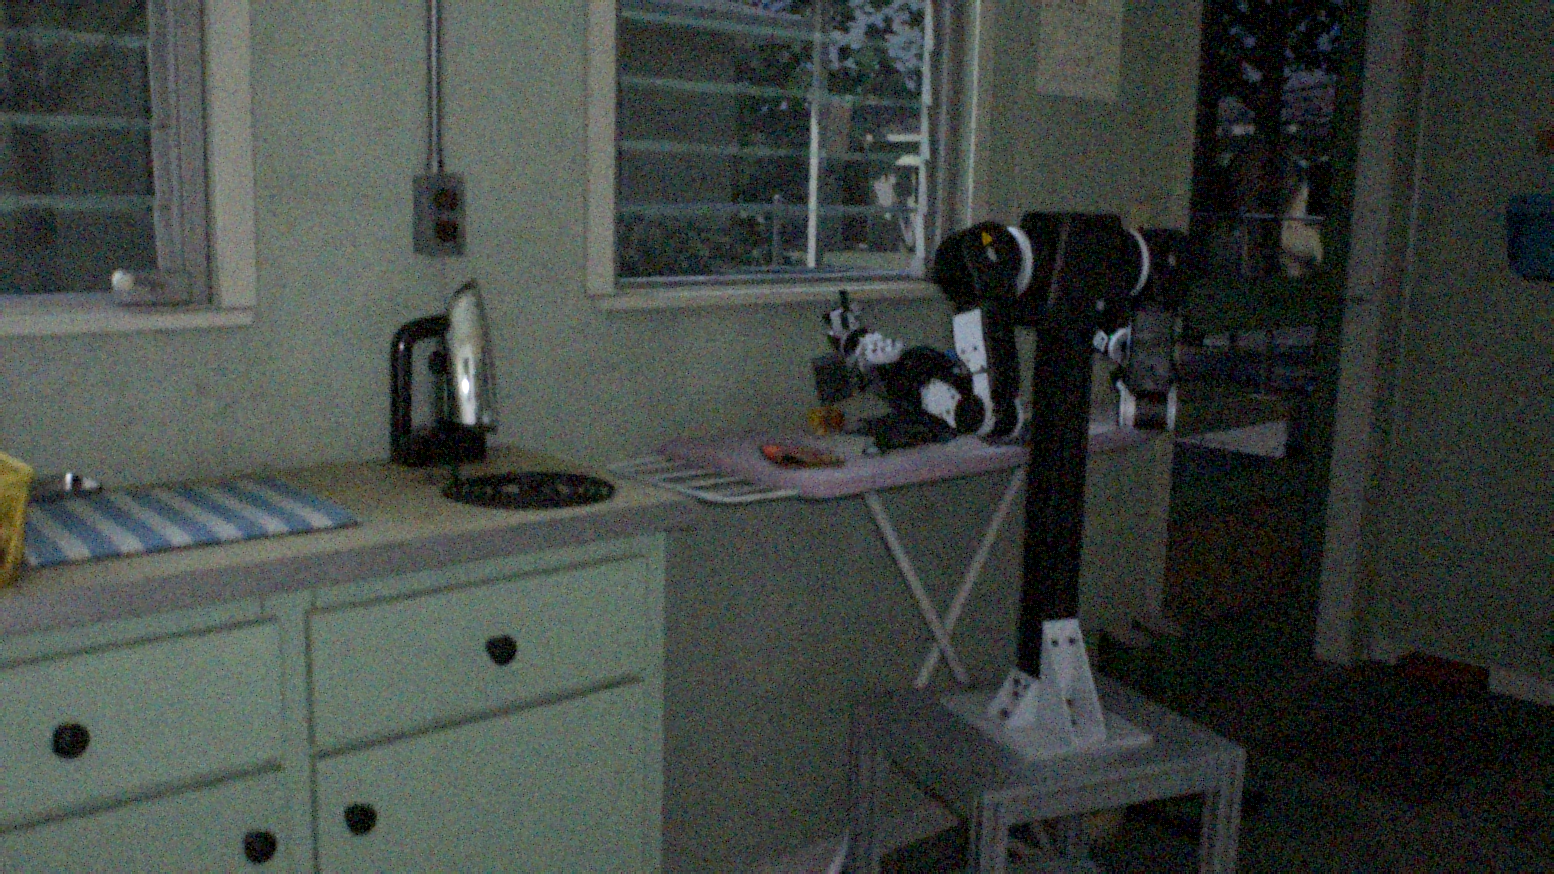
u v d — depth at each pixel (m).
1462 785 3.169
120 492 1.656
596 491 1.766
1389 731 3.473
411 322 1.915
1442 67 3.762
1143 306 2.112
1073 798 1.988
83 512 1.565
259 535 1.512
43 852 1.346
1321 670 3.930
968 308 1.985
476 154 2.020
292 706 1.513
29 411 1.683
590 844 1.776
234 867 1.474
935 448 2.204
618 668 1.766
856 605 2.651
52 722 1.336
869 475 2.010
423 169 1.970
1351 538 3.937
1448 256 3.794
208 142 1.789
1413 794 3.099
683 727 2.418
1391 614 4.005
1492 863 2.788
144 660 1.385
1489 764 3.292
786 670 2.557
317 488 1.769
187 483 1.778
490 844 1.679
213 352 1.817
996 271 1.977
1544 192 3.593
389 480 1.828
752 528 2.457
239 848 1.475
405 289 1.978
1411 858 2.806
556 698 1.725
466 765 1.642
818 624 2.593
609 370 2.219
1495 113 3.667
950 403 1.990
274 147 1.831
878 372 2.121
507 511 1.671
